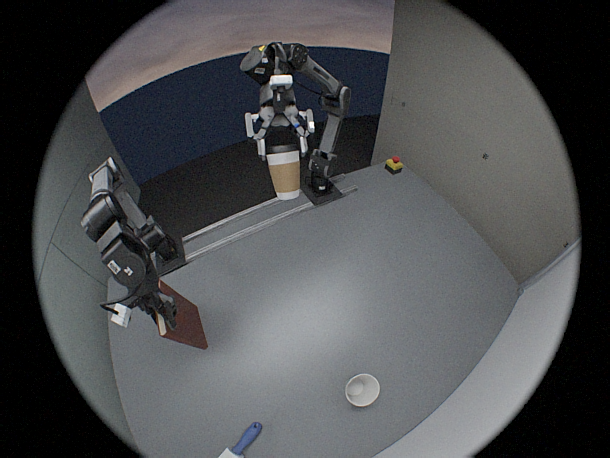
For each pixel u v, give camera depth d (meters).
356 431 0.377
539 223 0.734
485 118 0.853
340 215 0.815
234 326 0.566
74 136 0.808
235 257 0.710
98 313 0.842
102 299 0.942
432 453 0.207
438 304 0.582
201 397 0.427
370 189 0.907
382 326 0.558
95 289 0.901
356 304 0.604
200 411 0.400
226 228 0.789
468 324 0.525
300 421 0.403
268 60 0.301
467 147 1.098
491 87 0.685
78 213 0.883
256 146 2.564
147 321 0.552
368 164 2.265
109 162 0.342
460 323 0.532
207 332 0.550
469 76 0.778
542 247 0.740
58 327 0.442
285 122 0.364
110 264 0.204
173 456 0.281
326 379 0.475
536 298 0.393
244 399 0.437
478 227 1.261
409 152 1.659
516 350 0.304
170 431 0.338
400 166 0.949
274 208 0.844
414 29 0.867
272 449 0.348
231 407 0.419
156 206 1.965
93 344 0.668
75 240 0.807
